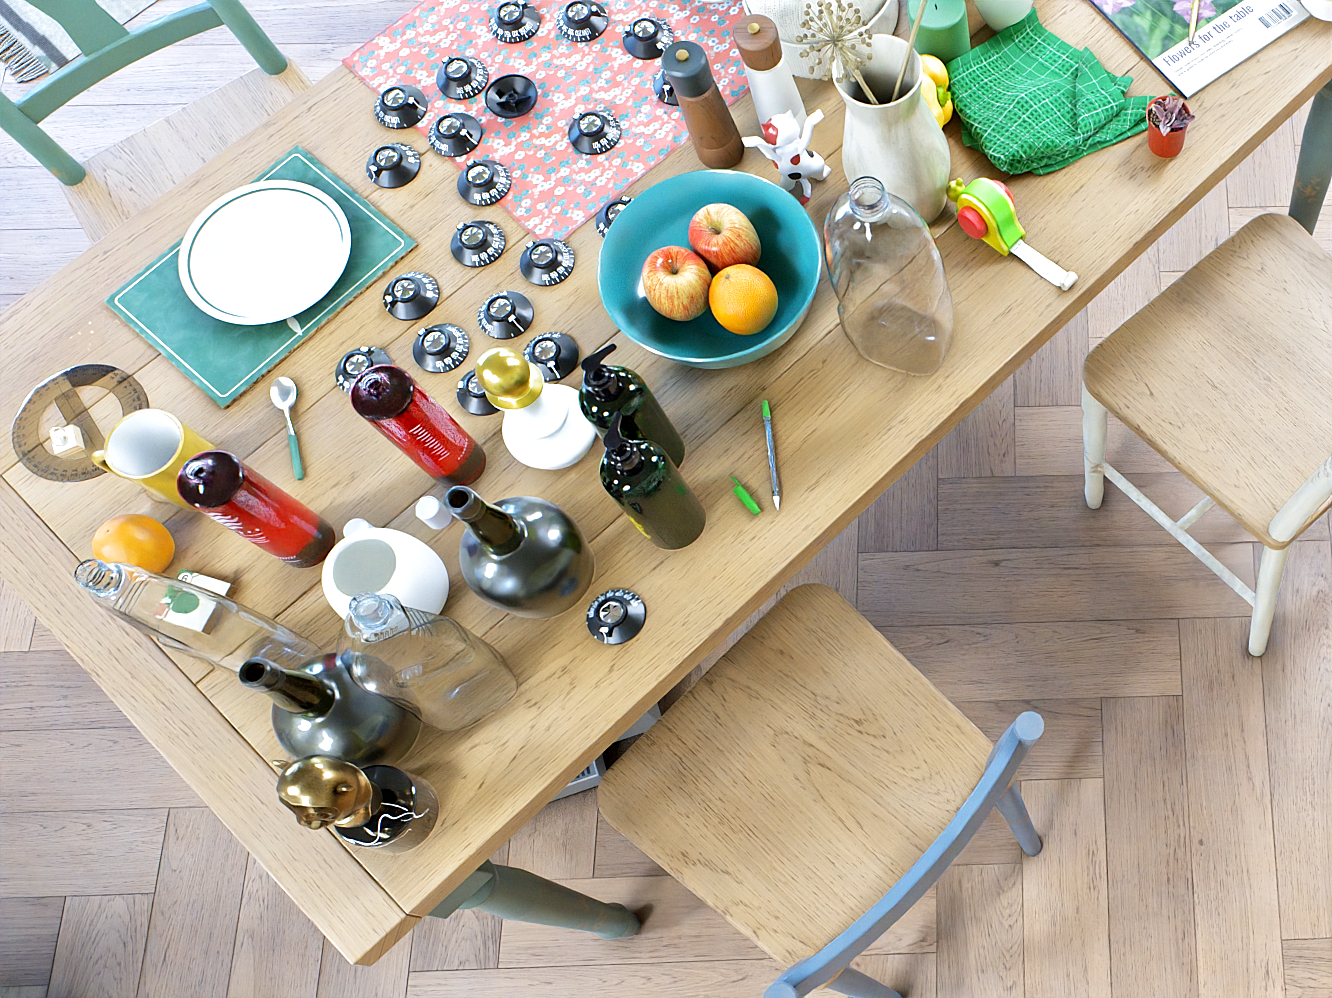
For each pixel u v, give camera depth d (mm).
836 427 1442
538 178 1524
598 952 2005
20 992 1969
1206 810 2090
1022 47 1591
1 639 2126
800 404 1449
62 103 1789
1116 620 2180
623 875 2040
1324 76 1610
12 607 2142
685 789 1621
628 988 1991
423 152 1532
